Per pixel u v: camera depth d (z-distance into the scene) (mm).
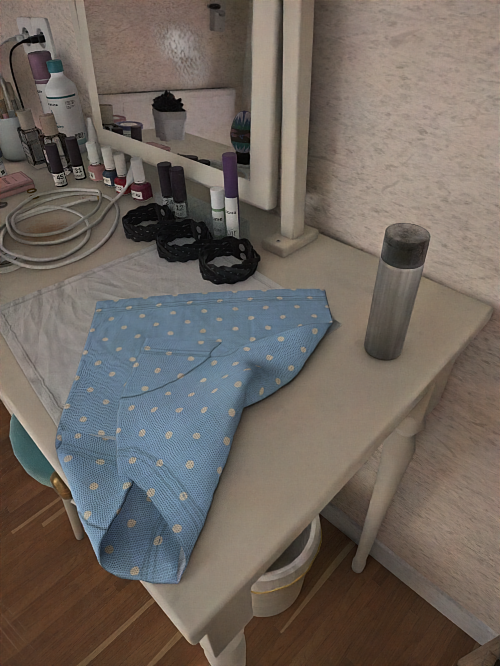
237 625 386
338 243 611
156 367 431
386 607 922
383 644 869
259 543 305
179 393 400
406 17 423
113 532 311
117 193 761
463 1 382
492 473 634
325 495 333
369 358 440
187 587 284
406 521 852
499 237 466
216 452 340
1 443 1268
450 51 411
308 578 974
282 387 414
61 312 508
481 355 554
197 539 308
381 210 557
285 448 364
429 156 478
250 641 882
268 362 426
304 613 919
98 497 321
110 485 333
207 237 587
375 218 569
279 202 679
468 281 518
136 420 376
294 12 429
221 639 371
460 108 431
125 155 866
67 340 471
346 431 375
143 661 858
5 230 663
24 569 998
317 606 929
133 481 335
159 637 891
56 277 567
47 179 823
